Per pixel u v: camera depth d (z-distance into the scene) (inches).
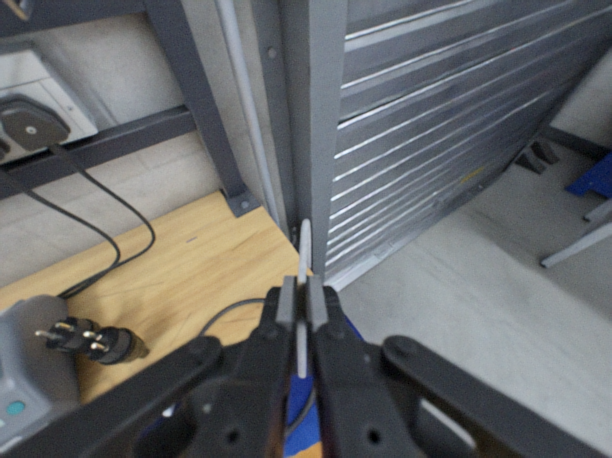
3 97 9.00
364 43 16.55
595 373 39.51
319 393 2.72
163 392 2.00
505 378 39.74
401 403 2.33
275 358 2.34
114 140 12.27
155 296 14.66
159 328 13.49
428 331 44.68
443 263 52.82
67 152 10.92
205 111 13.59
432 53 21.14
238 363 2.29
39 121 9.40
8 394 9.40
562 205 60.63
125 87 12.34
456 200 61.92
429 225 58.79
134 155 14.75
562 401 37.59
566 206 60.37
